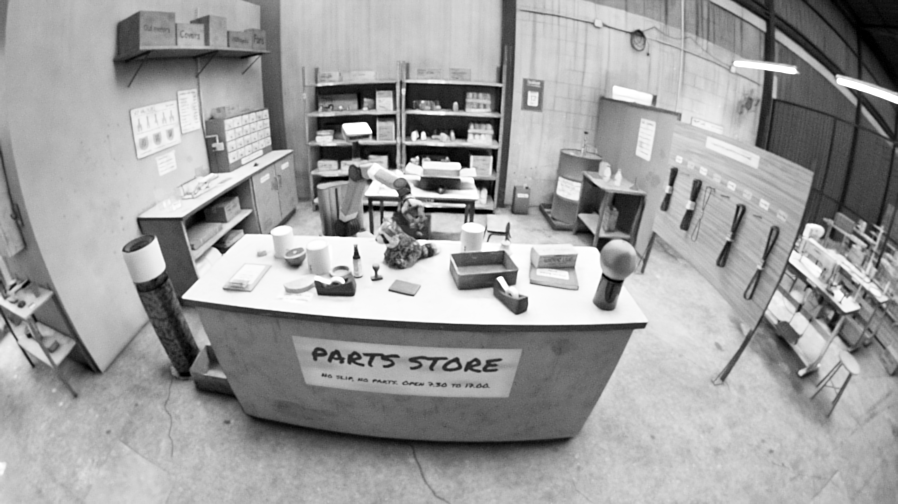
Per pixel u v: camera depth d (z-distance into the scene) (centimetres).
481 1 351.1
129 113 191.0
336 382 138.5
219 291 126.2
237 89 346.6
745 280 158.9
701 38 320.1
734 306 168.2
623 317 113.0
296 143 456.7
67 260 145.6
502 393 134.9
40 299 126.6
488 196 467.8
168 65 222.6
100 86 153.3
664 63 353.3
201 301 120.1
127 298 207.1
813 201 392.2
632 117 318.1
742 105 347.5
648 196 298.3
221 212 292.4
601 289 116.3
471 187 288.1
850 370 86.6
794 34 250.6
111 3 133.2
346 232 189.6
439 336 121.3
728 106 359.8
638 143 311.4
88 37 125.7
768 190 135.6
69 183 143.0
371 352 127.7
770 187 133.5
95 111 155.0
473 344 122.2
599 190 418.4
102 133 166.9
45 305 147.0
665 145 261.0
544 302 123.4
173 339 172.7
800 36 239.0
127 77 178.3
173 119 246.0
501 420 144.8
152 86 209.9
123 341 198.4
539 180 458.3
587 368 126.1
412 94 417.2
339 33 381.7
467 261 145.0
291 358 133.9
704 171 204.6
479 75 398.8
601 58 367.5
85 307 161.2
